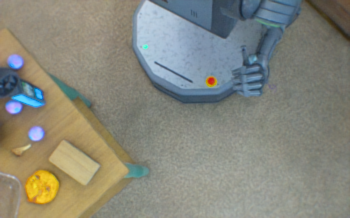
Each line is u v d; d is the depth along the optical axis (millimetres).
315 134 1673
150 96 1748
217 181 1661
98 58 1796
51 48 1819
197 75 1485
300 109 1697
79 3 1852
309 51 1743
